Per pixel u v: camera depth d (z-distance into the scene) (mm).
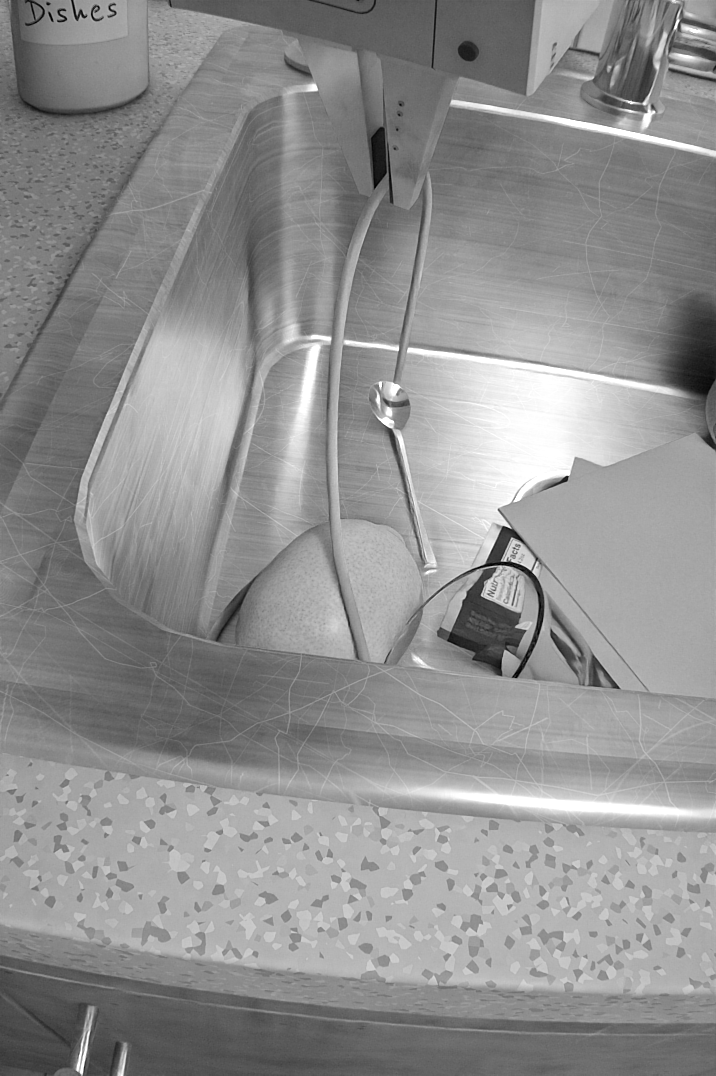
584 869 190
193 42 497
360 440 520
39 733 196
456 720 210
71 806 189
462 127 469
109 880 179
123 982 310
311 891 182
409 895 184
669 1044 348
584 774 202
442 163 486
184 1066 533
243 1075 538
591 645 425
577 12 231
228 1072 532
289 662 217
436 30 223
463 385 563
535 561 461
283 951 173
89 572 228
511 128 466
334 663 218
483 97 468
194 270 353
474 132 470
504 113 461
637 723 214
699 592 452
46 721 198
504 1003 184
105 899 176
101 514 263
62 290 307
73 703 202
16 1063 737
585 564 456
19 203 352
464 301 553
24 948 187
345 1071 467
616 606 440
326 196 506
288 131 468
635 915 184
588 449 536
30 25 376
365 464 508
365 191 338
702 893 188
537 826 197
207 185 368
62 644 213
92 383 276
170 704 206
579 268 527
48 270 320
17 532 234
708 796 200
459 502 496
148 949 171
